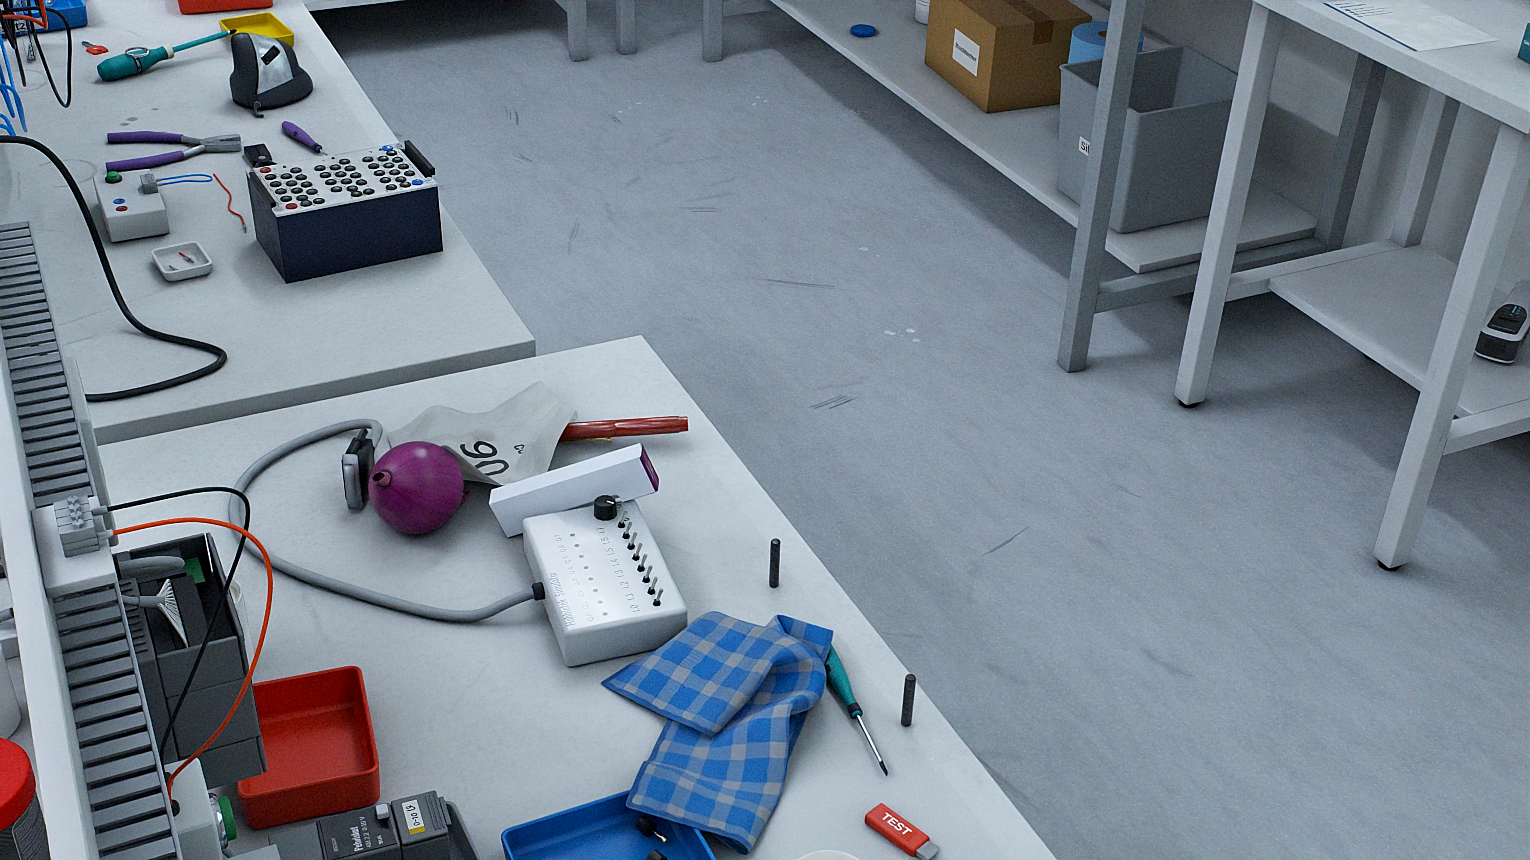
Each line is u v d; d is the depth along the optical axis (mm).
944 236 3619
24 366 917
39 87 2122
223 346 1612
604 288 3382
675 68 4386
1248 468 2908
